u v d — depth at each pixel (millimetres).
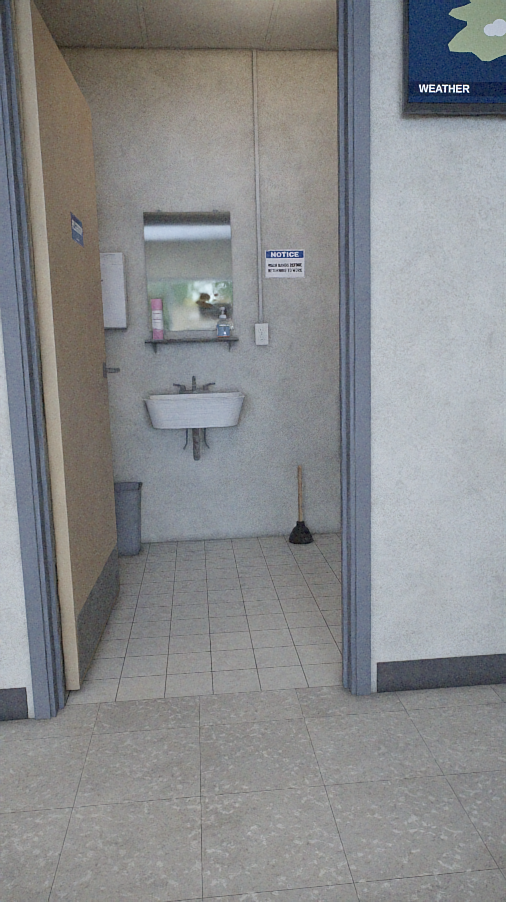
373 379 1924
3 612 1924
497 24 1742
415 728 1872
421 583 2032
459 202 1871
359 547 1983
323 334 3689
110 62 3383
